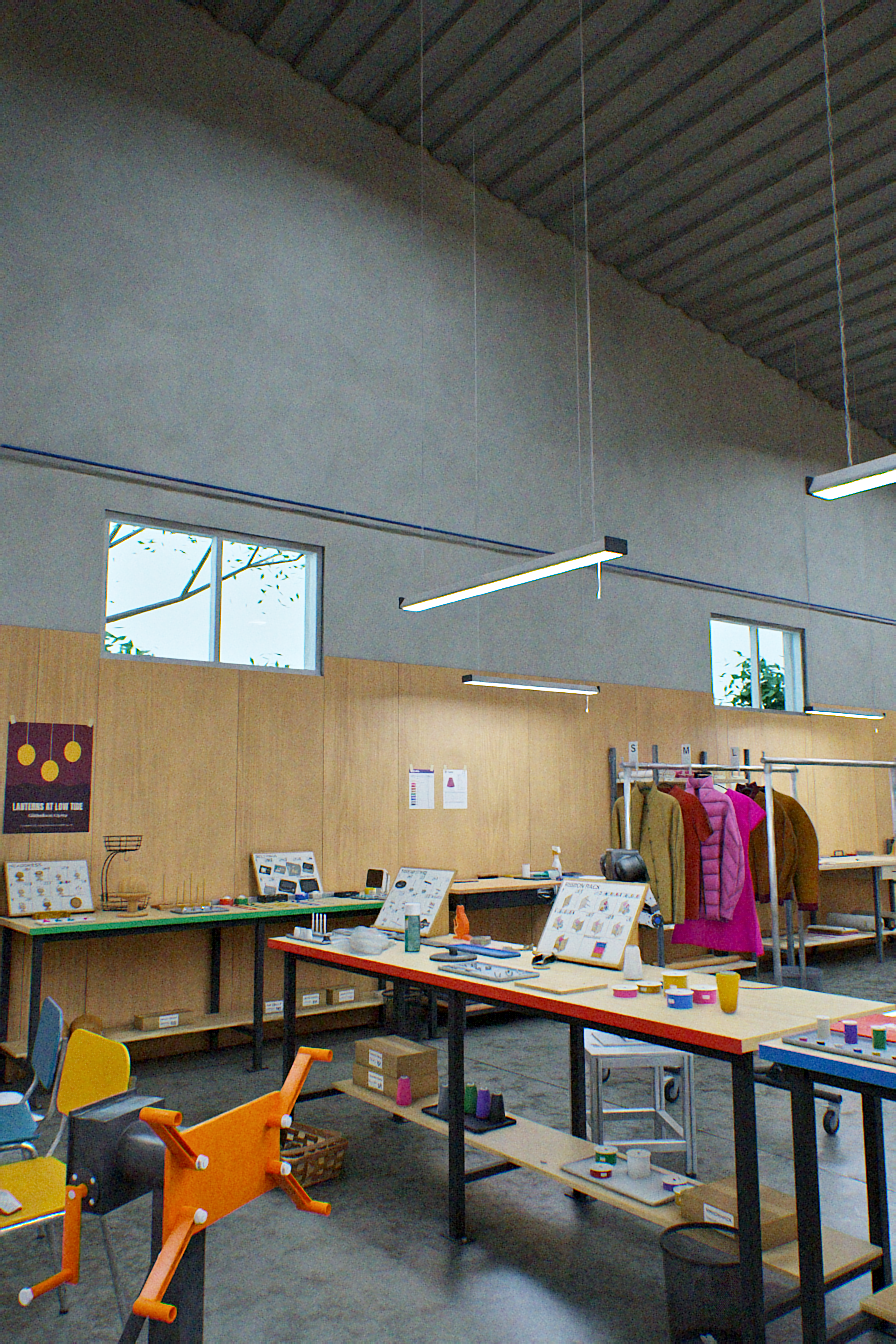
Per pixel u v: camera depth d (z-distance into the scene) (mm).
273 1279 3088
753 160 7648
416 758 7201
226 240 6744
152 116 6515
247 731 6431
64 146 6137
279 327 6919
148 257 6390
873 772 10774
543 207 8387
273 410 6819
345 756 6848
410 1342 2720
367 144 7561
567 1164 3416
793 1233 2828
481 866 7447
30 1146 3039
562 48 6806
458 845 7341
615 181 8002
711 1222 2778
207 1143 1708
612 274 9102
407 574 7346
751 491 10020
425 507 7515
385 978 3802
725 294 9305
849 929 9167
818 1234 2351
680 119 7369
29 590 5726
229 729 6358
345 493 7097
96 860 5774
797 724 10037
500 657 7798
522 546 7998
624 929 3569
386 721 7080
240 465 6622
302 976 6475
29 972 5493
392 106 7466
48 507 5841
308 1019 6467
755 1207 2483
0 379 5757
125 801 5912
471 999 3391
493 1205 3649
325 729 6777
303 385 6985
